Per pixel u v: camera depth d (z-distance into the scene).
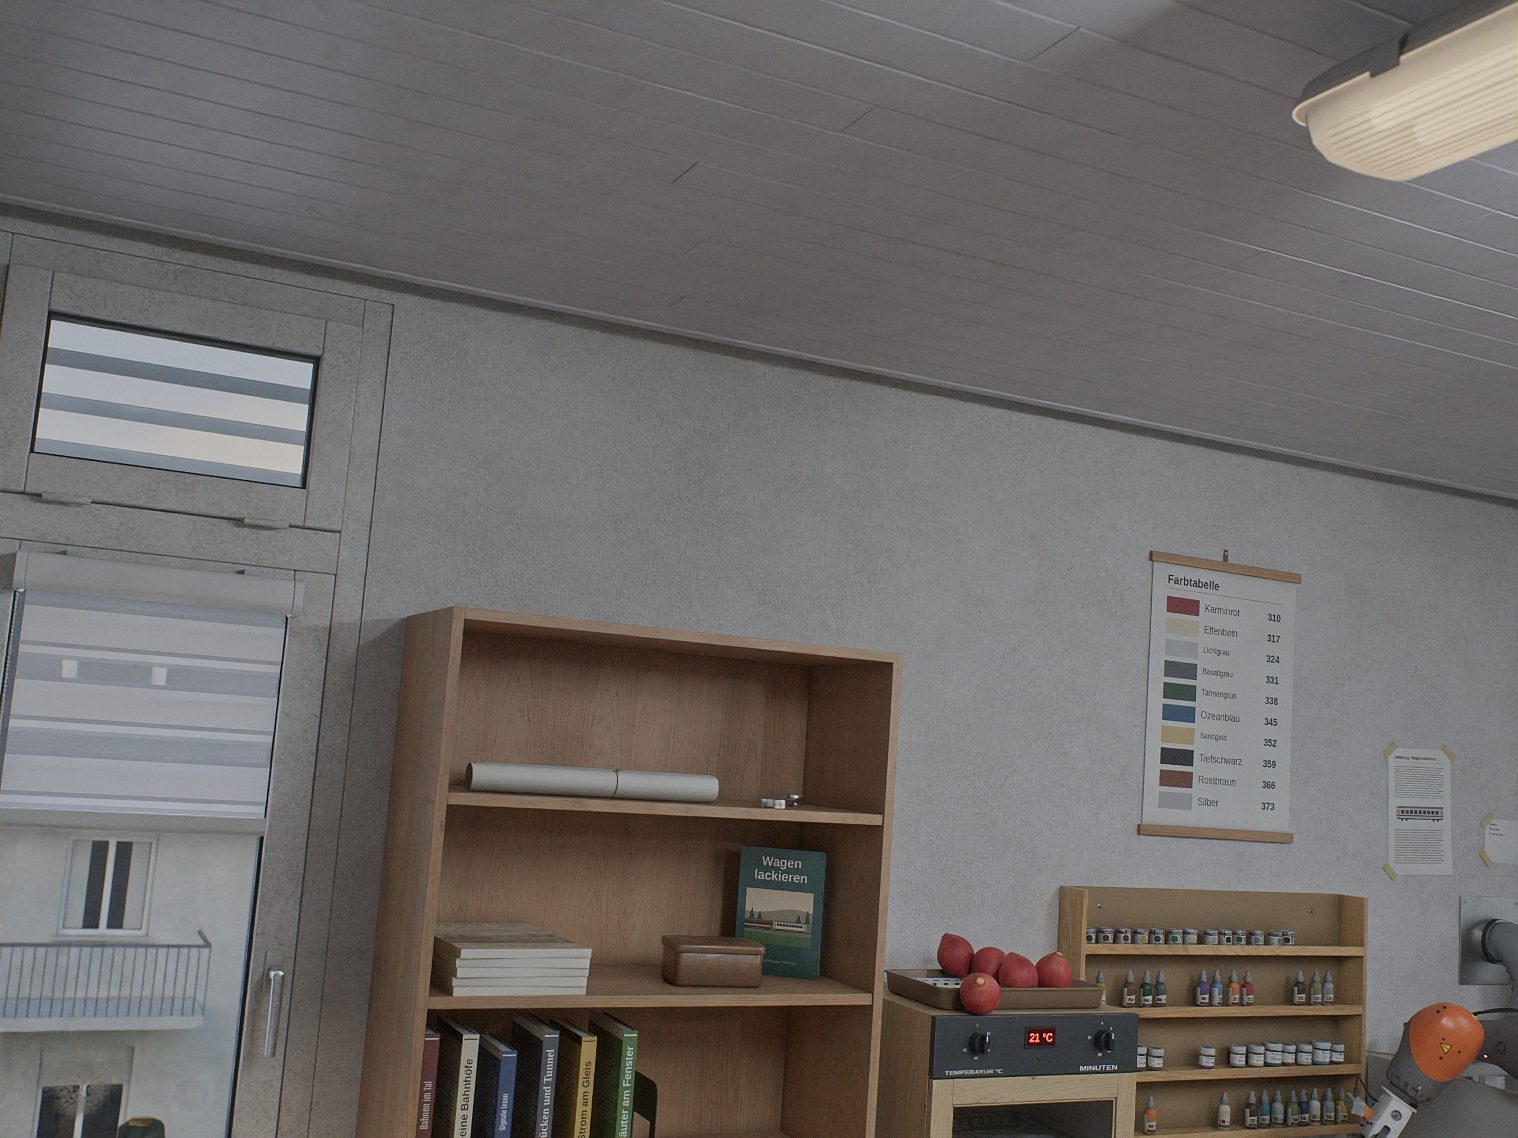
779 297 2.482
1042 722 3.134
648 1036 2.678
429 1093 2.234
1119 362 2.727
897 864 2.955
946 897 2.998
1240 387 2.840
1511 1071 2.959
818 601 2.926
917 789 2.989
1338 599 3.530
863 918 2.592
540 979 2.291
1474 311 2.301
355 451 2.563
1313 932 3.403
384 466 2.579
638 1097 2.483
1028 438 3.177
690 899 2.734
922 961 2.962
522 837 2.607
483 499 2.650
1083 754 3.173
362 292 2.587
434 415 2.624
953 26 1.526
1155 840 3.237
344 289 2.574
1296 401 2.914
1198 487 3.371
